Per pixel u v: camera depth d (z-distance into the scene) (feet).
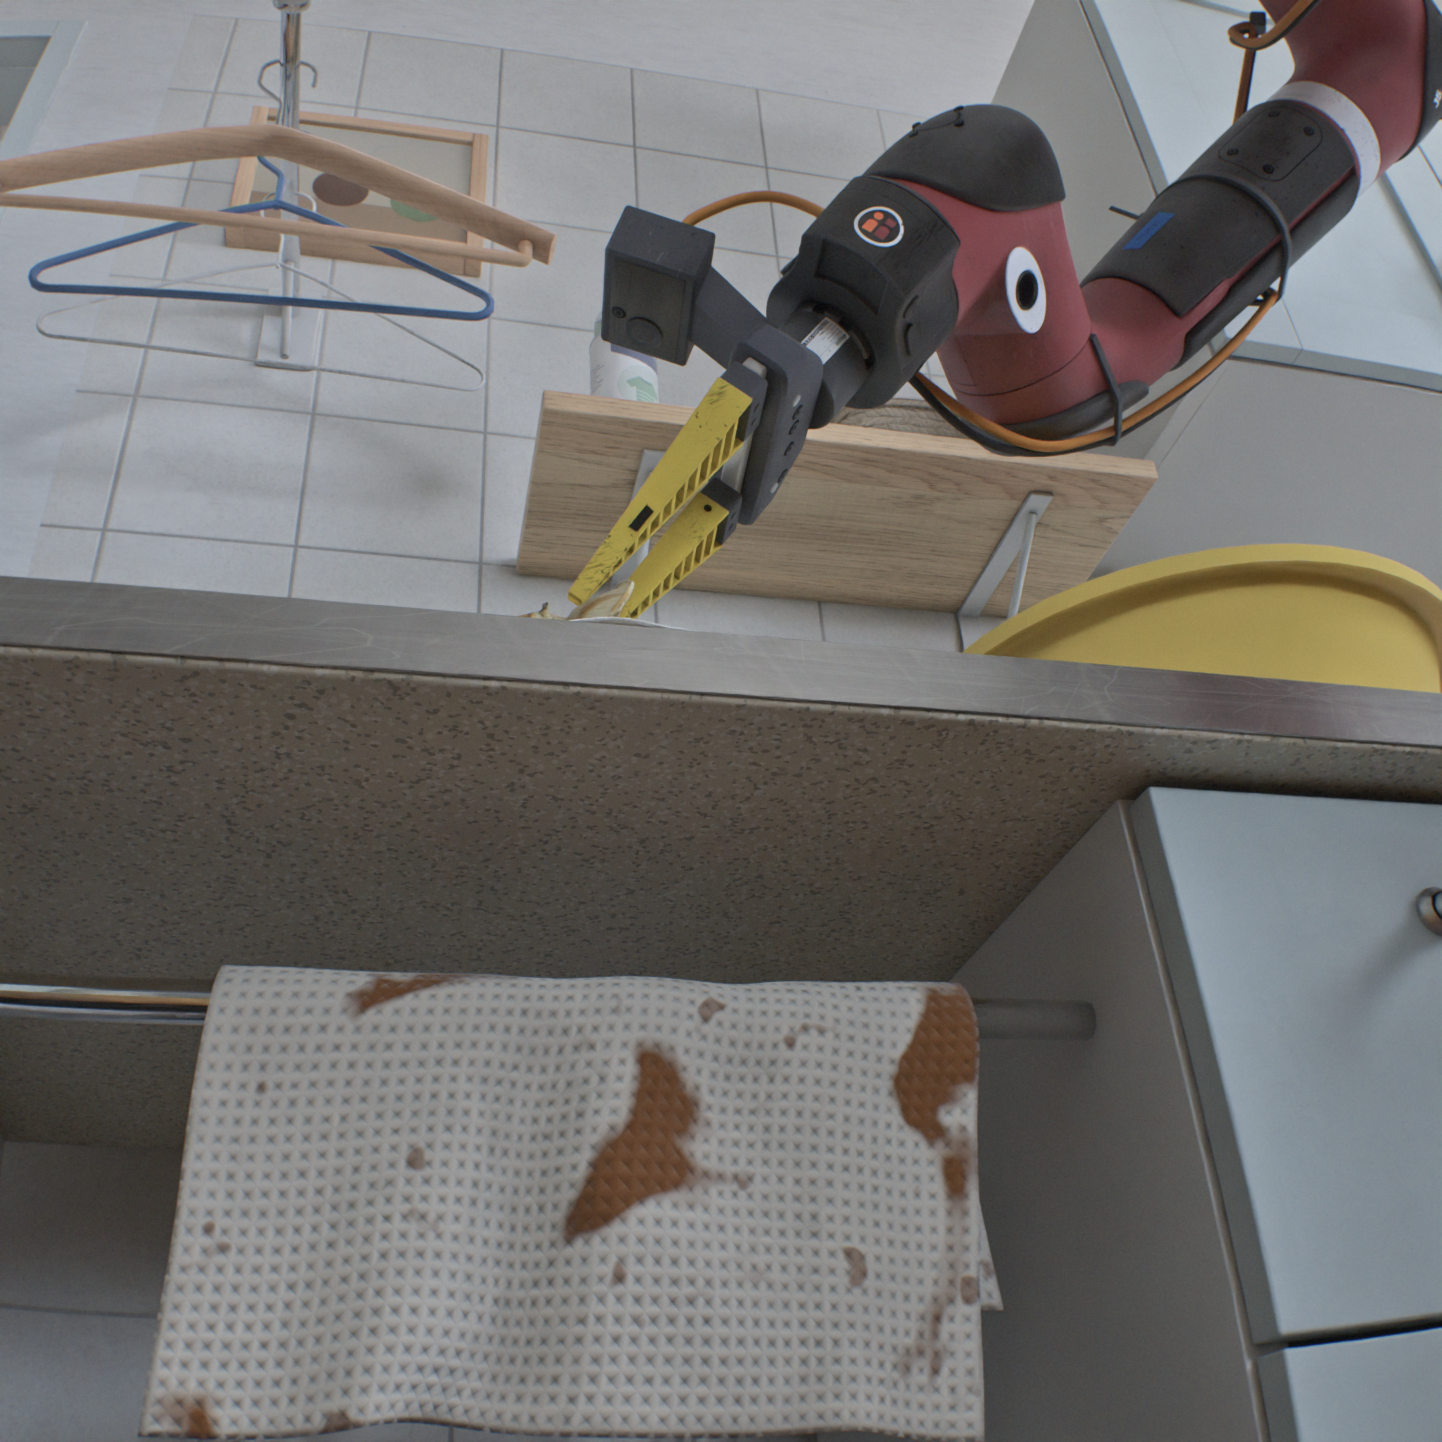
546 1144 1.609
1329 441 3.986
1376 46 2.891
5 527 3.648
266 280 4.329
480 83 5.097
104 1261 2.788
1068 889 1.970
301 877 1.891
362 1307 1.433
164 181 4.468
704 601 4.047
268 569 3.766
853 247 2.100
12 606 1.445
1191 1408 1.578
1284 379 3.766
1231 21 4.706
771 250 4.956
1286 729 1.759
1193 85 4.371
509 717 1.592
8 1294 2.700
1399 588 2.256
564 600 3.935
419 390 4.229
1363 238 4.119
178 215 3.186
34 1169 2.847
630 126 5.155
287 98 3.619
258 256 4.377
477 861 1.887
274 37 4.996
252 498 3.878
